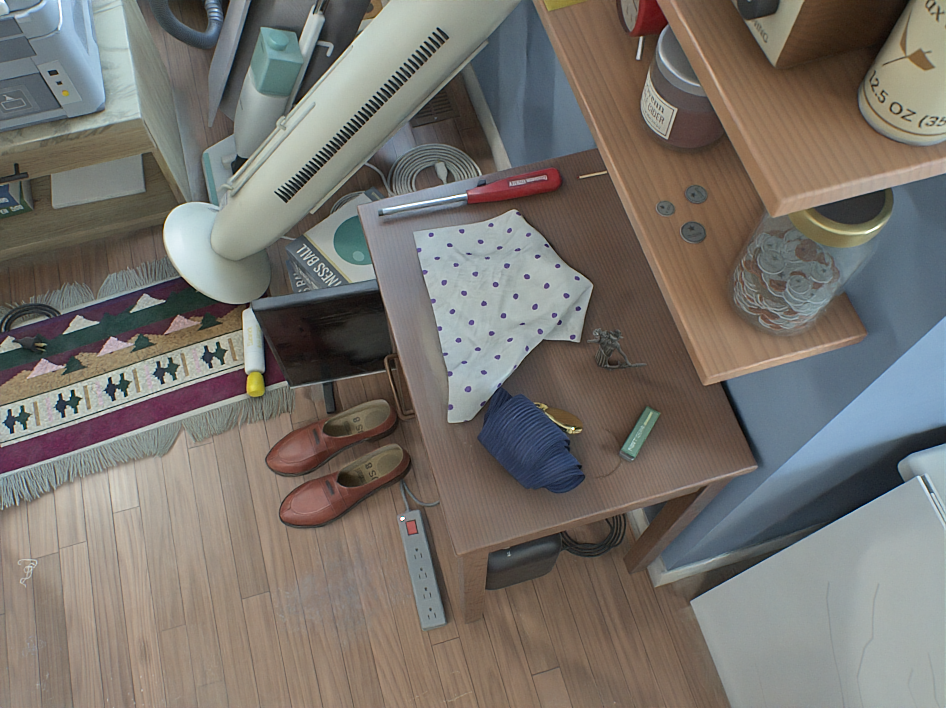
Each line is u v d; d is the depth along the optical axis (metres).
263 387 1.858
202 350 1.923
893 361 0.767
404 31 1.446
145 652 1.661
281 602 1.701
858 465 1.198
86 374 1.893
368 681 1.639
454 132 2.195
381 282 1.181
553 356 1.134
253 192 1.717
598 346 1.140
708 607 1.628
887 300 0.752
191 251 1.845
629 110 0.876
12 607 1.697
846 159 0.529
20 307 1.921
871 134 0.537
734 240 0.810
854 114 0.543
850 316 0.776
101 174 2.054
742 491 1.181
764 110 0.545
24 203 1.992
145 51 1.994
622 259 1.197
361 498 1.772
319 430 1.776
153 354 1.917
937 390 0.915
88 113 1.679
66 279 2.012
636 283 1.181
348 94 1.537
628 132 0.864
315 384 1.899
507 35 1.769
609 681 1.639
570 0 0.938
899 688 1.136
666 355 1.134
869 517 1.126
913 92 0.500
